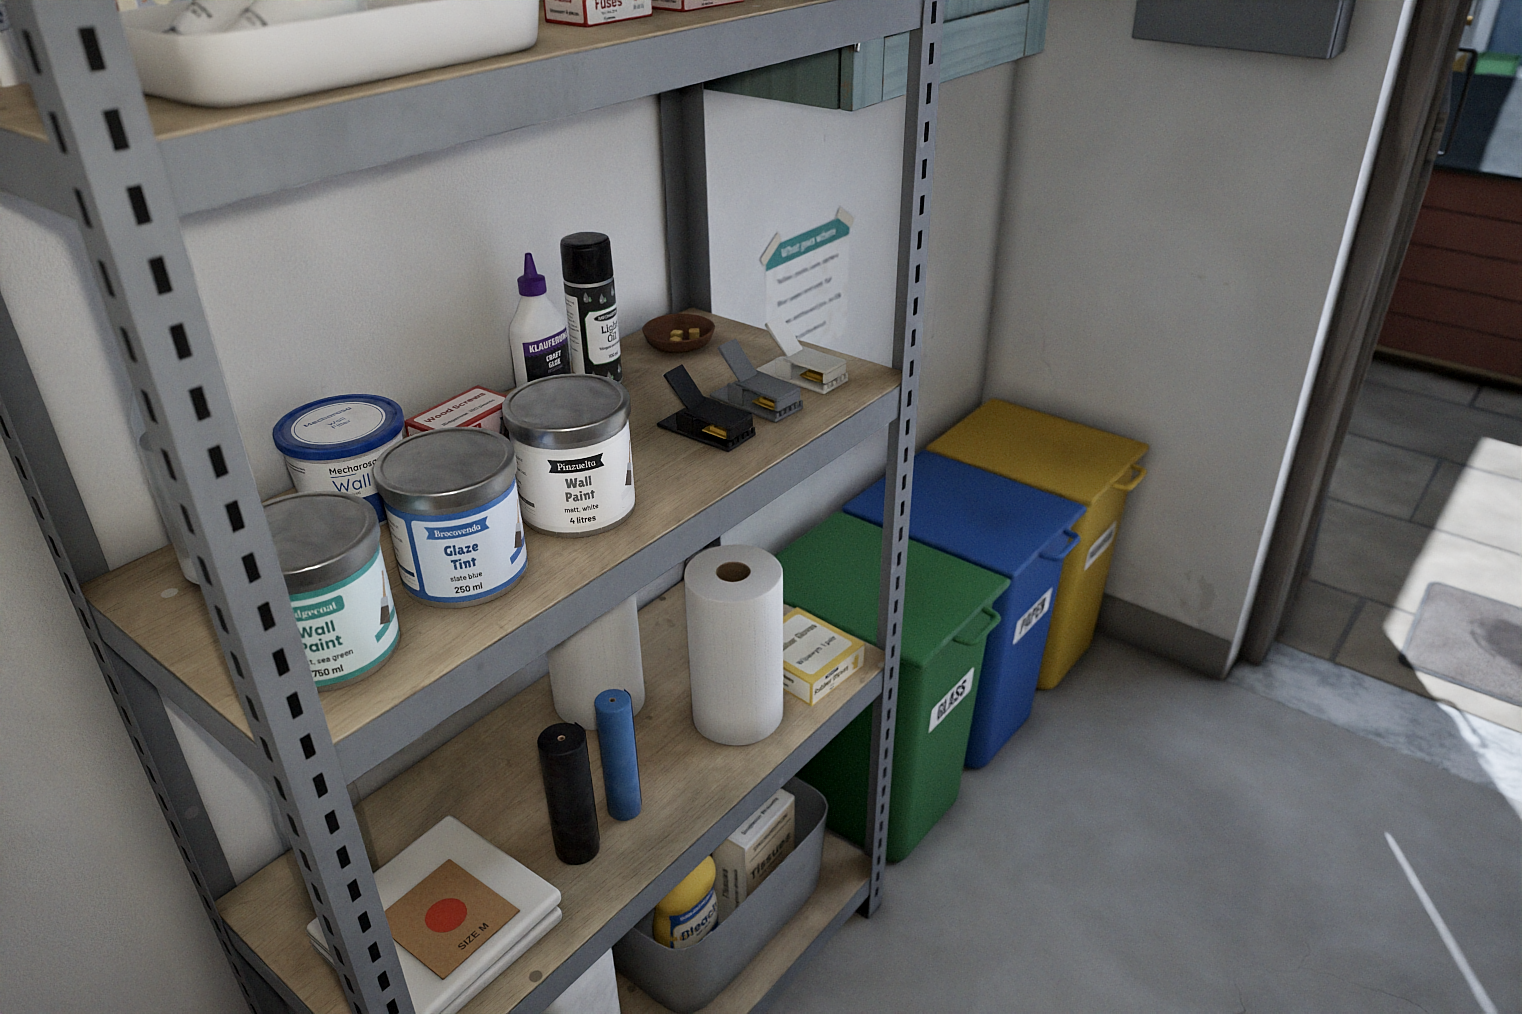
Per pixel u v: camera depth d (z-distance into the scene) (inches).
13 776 38.46
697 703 53.94
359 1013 36.46
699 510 41.22
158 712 41.86
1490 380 132.81
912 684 64.11
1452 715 84.35
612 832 49.64
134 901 43.99
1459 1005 63.69
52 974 42.14
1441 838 74.22
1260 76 68.02
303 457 38.16
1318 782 78.83
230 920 45.86
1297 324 72.98
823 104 49.75
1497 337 128.68
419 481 34.53
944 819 76.69
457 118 27.45
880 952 67.75
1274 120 68.58
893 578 55.91
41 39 19.99
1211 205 73.27
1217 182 72.39
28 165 23.34
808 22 36.71
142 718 41.42
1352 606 96.38
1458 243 127.18
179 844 44.10
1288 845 74.07
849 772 71.50
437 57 27.40
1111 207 77.72
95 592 37.37
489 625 35.48
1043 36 60.57
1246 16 63.94
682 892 57.33
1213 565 84.56
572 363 50.16
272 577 27.53
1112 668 89.88
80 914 42.27
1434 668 88.82
